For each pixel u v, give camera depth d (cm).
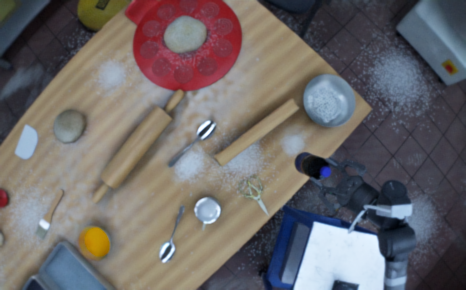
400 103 201.1
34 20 206.4
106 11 199.8
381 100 201.2
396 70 202.7
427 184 197.3
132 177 108.1
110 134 109.2
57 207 107.3
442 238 194.5
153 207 107.4
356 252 109.8
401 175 197.8
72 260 105.0
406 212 61.7
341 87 106.7
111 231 106.8
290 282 161.9
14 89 202.5
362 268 109.3
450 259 193.3
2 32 183.3
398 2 206.7
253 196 107.1
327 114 107.6
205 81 109.2
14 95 202.1
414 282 192.4
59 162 108.5
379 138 199.5
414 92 201.7
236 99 109.9
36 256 105.9
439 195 196.7
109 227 106.9
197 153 108.7
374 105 201.0
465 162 198.2
